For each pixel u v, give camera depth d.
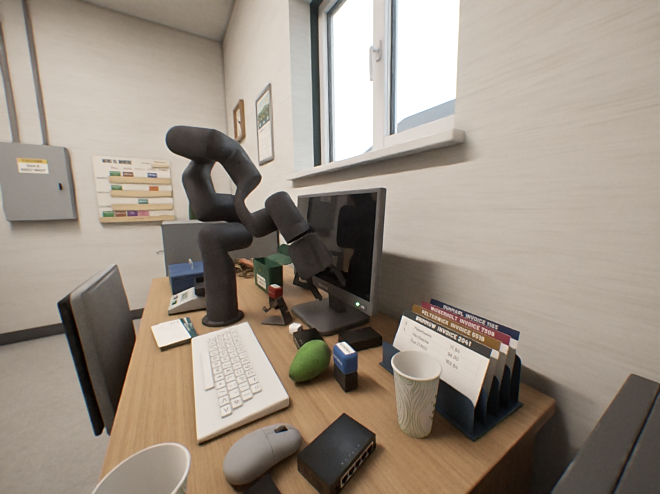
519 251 0.539
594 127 0.431
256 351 0.628
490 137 0.569
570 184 0.462
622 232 0.413
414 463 0.373
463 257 0.645
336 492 0.330
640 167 0.392
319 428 0.434
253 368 0.565
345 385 0.512
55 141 2.205
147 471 0.280
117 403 0.748
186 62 2.646
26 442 1.251
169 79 2.585
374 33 1.093
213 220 0.843
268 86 1.671
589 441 0.272
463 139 0.617
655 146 0.379
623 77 0.399
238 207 0.734
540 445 0.535
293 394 0.513
